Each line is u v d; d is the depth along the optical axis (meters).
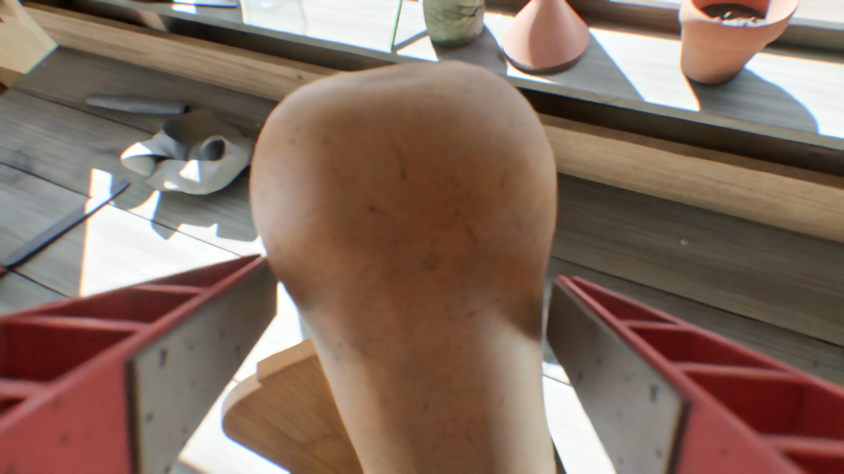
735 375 0.060
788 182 0.536
